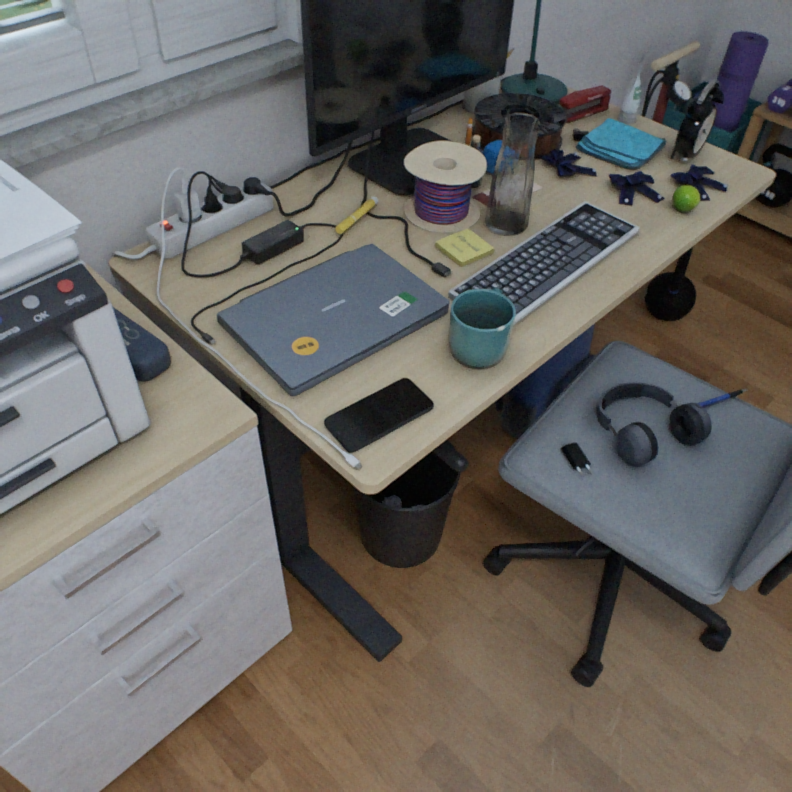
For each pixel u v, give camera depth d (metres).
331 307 1.172
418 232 1.362
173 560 1.086
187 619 1.199
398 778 1.391
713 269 2.523
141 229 1.375
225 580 1.219
